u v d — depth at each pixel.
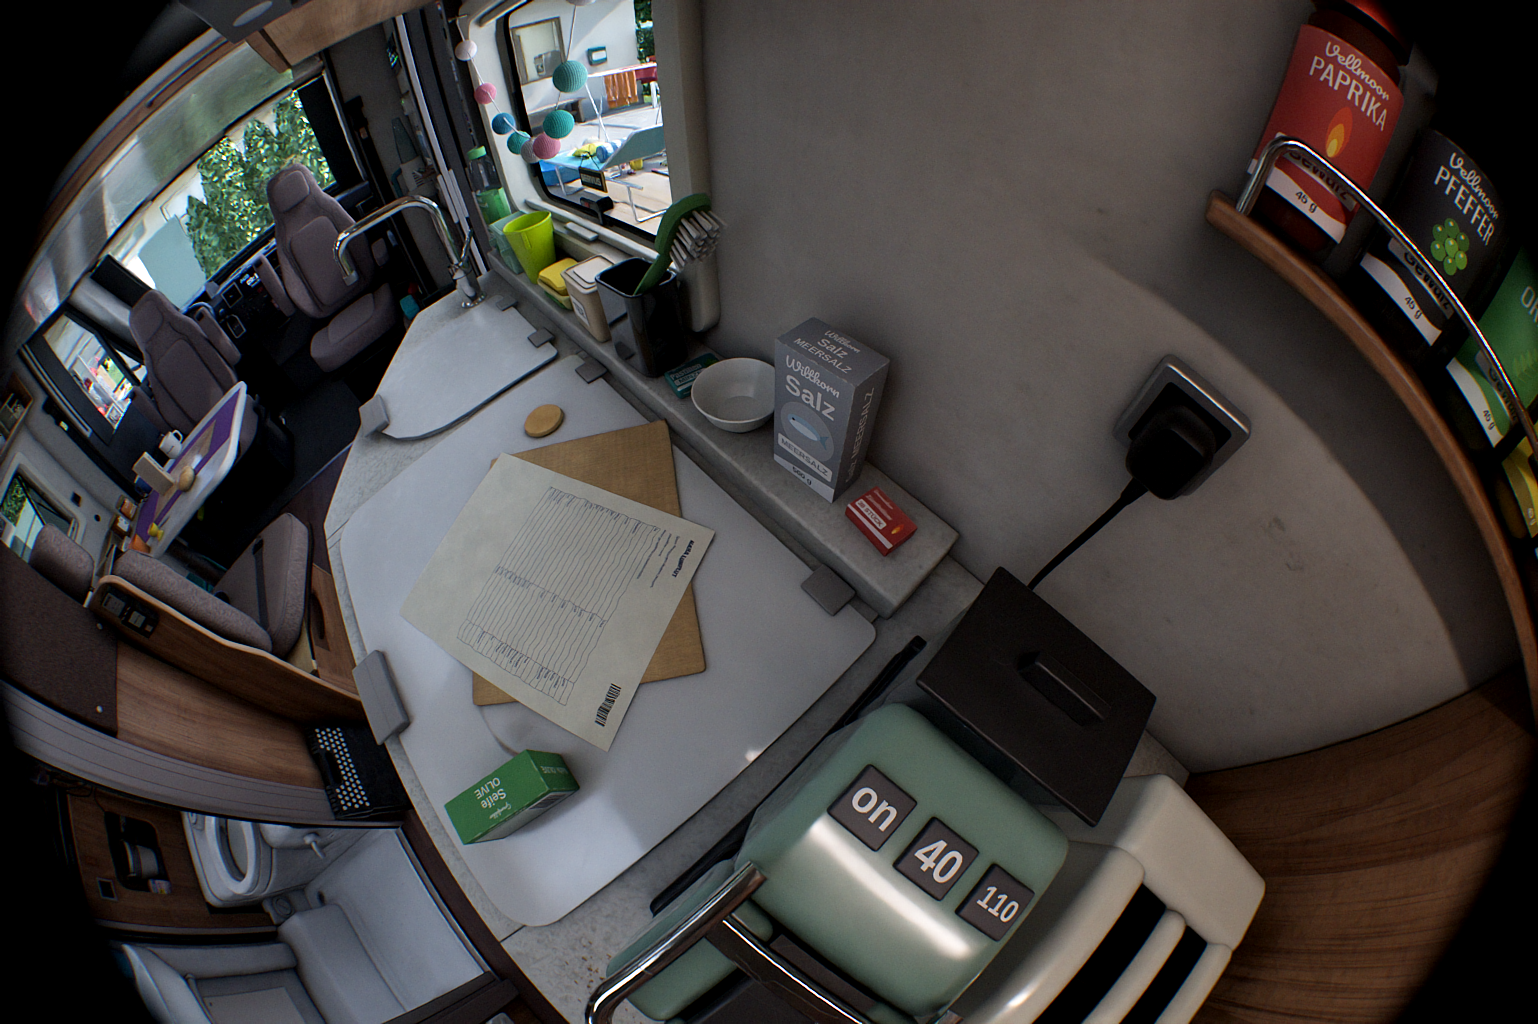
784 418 0.366
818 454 0.364
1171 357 0.166
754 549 0.413
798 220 0.297
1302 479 0.133
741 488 0.447
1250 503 0.166
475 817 0.233
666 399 0.467
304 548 0.961
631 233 0.559
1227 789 0.231
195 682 0.443
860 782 0.143
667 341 0.454
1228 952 0.094
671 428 0.494
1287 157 0.054
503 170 0.592
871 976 0.107
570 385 0.526
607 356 0.511
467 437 0.484
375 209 1.656
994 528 0.353
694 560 0.402
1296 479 0.136
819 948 0.116
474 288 0.643
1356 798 0.096
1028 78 0.128
